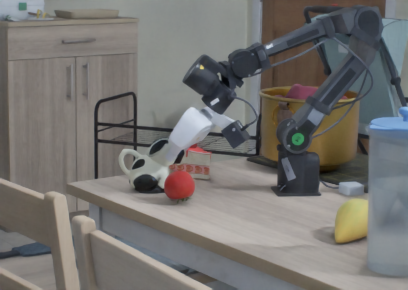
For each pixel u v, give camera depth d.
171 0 5.048
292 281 1.553
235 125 1.988
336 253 1.643
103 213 2.092
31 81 4.254
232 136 1.988
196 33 5.182
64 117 4.385
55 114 4.354
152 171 2.038
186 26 5.134
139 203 1.957
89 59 4.419
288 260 1.601
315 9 3.754
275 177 2.213
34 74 4.258
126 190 2.064
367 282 1.495
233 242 1.698
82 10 4.640
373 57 2.017
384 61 3.675
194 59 5.200
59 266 1.547
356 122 2.249
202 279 2.422
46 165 4.366
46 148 4.353
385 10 4.544
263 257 1.615
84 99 4.436
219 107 1.998
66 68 4.352
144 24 4.968
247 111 5.452
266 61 1.988
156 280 1.229
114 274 1.335
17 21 4.214
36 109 4.291
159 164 2.044
